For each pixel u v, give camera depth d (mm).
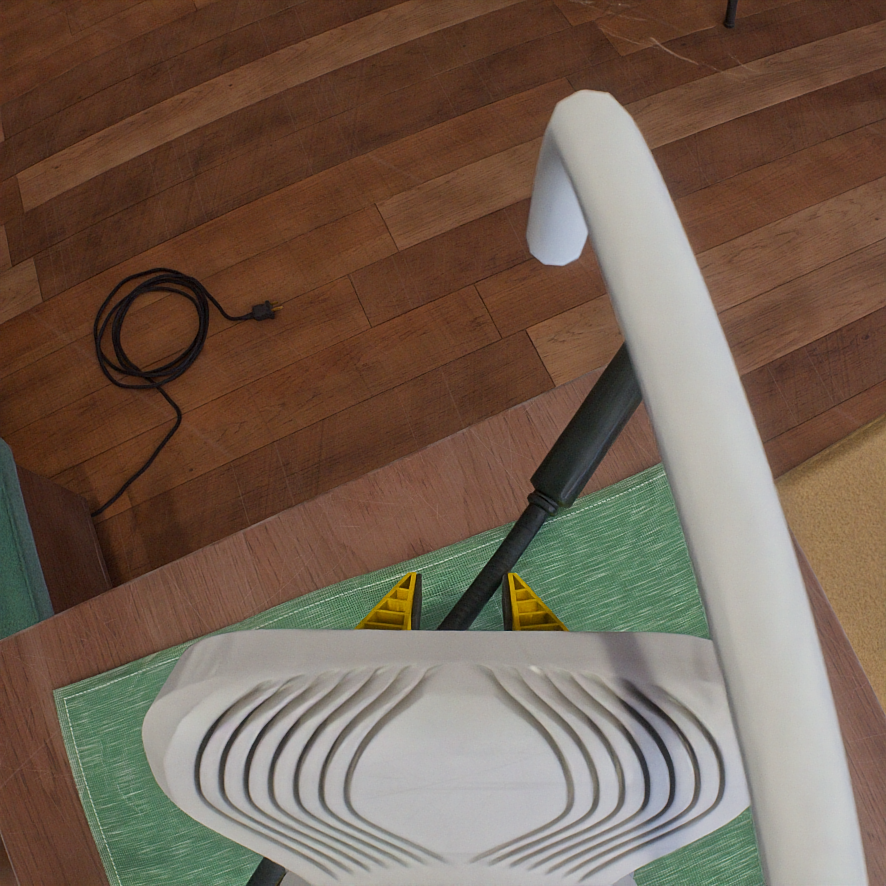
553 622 245
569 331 1420
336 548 568
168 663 547
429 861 104
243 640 112
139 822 513
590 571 550
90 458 1403
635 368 50
